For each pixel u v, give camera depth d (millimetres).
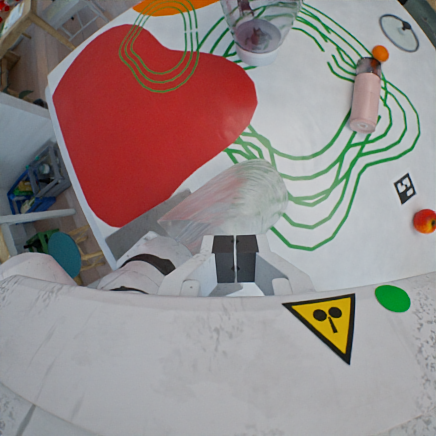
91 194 519
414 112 396
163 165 488
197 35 441
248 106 452
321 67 418
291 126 446
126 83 476
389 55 383
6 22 632
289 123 446
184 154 480
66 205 1504
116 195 511
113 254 513
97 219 525
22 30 718
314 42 410
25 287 50
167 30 447
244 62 437
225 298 51
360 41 390
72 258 1032
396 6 342
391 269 451
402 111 402
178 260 432
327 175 449
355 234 455
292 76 431
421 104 388
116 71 475
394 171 425
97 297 50
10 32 646
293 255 477
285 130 449
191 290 63
